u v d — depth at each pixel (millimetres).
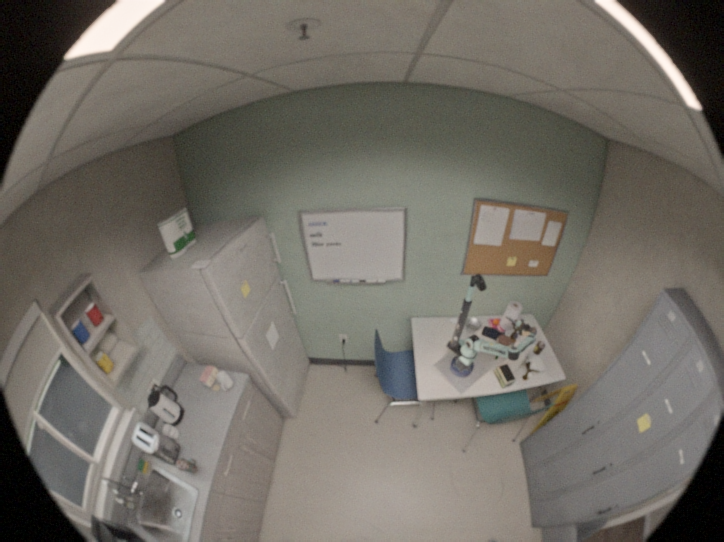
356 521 1136
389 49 476
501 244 1453
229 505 776
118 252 796
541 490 933
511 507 1018
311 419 1902
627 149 646
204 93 565
